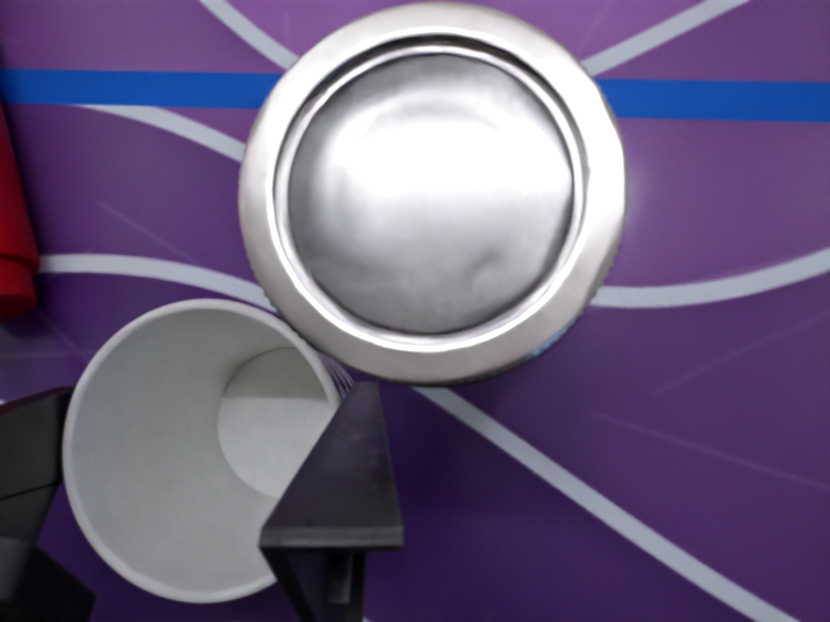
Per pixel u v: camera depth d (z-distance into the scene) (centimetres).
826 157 23.2
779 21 23.9
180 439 21.9
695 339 23.2
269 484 23.8
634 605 22.7
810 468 22.4
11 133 27.4
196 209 26.0
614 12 24.7
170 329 18.2
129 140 26.7
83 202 26.7
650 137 24.1
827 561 22.0
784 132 23.5
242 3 26.6
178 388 21.4
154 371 19.6
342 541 8.1
